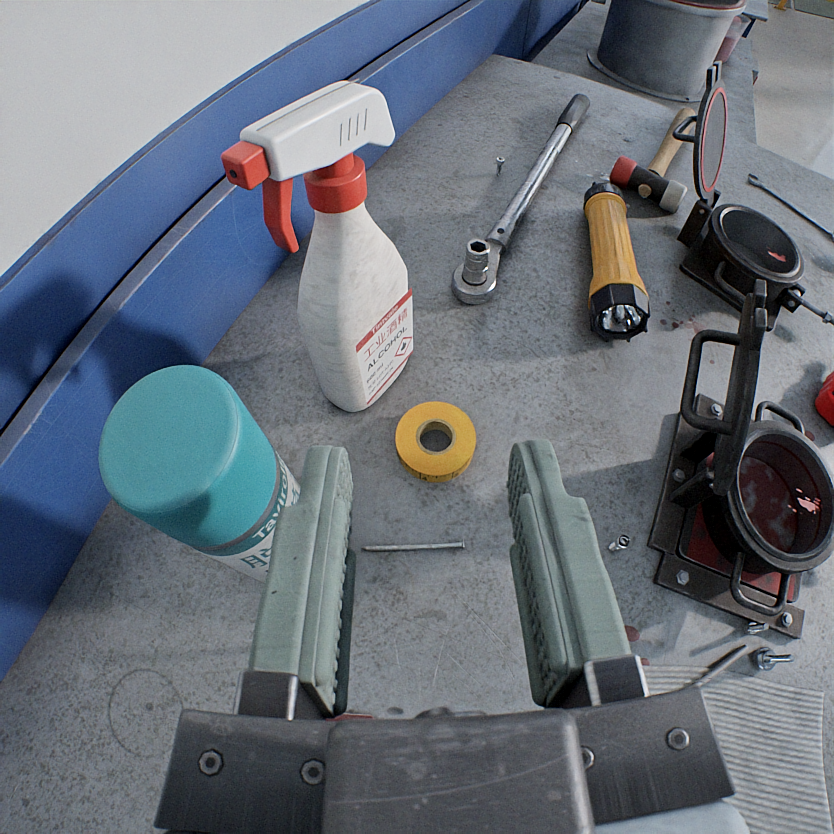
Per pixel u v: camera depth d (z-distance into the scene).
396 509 0.359
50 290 0.258
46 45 0.194
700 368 0.425
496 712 0.296
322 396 0.400
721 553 0.337
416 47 0.493
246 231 0.391
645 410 0.402
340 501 0.121
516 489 0.137
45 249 0.242
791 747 0.274
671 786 0.059
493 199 0.520
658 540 0.344
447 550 0.346
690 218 0.462
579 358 0.424
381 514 0.357
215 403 0.169
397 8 0.463
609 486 0.371
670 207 0.513
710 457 0.375
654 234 0.508
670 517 0.352
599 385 0.412
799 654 0.306
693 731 0.065
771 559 0.288
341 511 0.119
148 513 0.152
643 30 0.793
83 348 0.277
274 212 0.208
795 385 0.422
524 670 0.309
